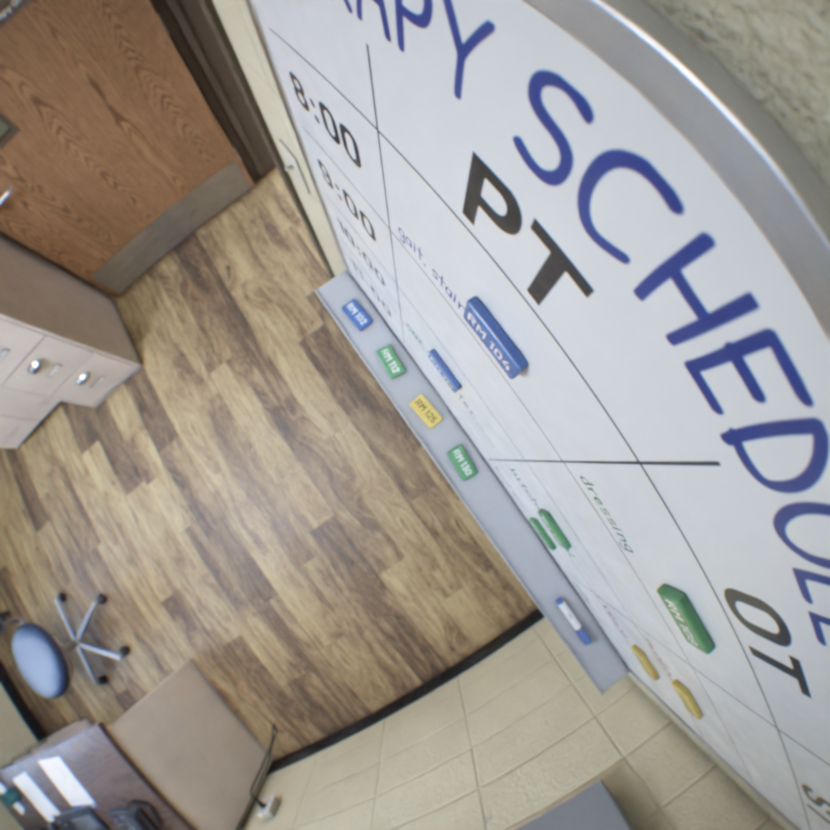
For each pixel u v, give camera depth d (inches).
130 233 64.38
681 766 24.83
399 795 42.41
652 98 3.29
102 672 68.24
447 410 34.24
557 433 13.85
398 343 34.72
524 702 48.33
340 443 73.24
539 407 13.92
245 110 60.08
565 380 10.65
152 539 71.30
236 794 52.01
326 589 70.86
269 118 24.28
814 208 2.57
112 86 38.08
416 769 46.37
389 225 15.68
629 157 4.32
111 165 49.49
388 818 38.69
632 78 3.30
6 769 37.56
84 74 33.21
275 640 69.83
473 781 38.78
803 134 2.50
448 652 69.89
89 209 53.04
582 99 4.24
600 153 4.69
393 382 34.42
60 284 57.10
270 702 68.56
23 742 57.16
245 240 76.81
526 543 33.28
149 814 38.43
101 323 66.09
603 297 6.89
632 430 8.88
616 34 3.00
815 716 6.23
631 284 5.98
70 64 30.32
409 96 7.63
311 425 73.50
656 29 2.75
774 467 5.09
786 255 3.11
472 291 12.63
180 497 72.12
